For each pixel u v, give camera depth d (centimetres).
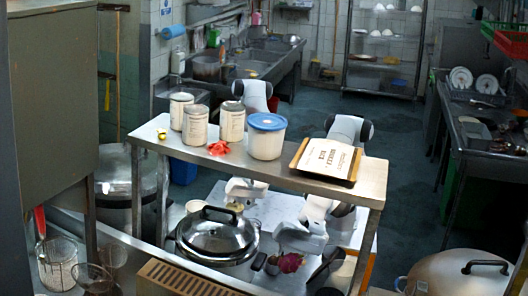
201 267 109.3
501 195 285.5
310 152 99.4
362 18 569.1
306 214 128.3
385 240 256.7
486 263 93.5
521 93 282.3
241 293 98.1
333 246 151.6
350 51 582.8
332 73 593.5
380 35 524.5
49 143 103.2
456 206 221.2
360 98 559.9
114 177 157.9
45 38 100.1
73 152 111.4
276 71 442.8
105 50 366.1
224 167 105.2
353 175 89.7
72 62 109.1
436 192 308.2
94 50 116.6
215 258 129.5
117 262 117.9
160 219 141.5
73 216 134.0
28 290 75.6
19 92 93.9
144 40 340.4
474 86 333.3
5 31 69.4
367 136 155.7
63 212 136.3
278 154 106.3
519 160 195.5
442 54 357.9
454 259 104.6
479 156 210.5
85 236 122.8
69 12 106.8
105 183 154.0
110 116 371.1
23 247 74.5
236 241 133.5
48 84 101.9
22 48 94.0
